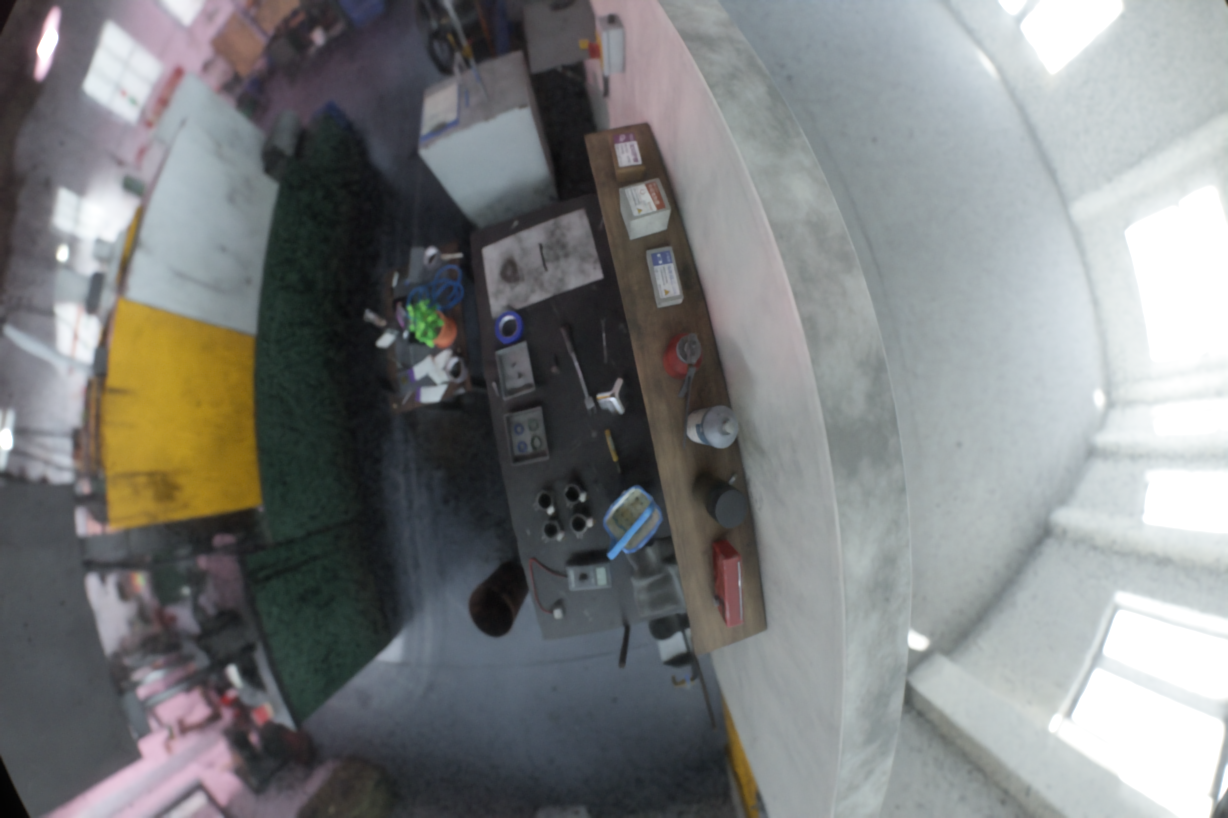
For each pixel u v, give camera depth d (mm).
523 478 1051
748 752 886
